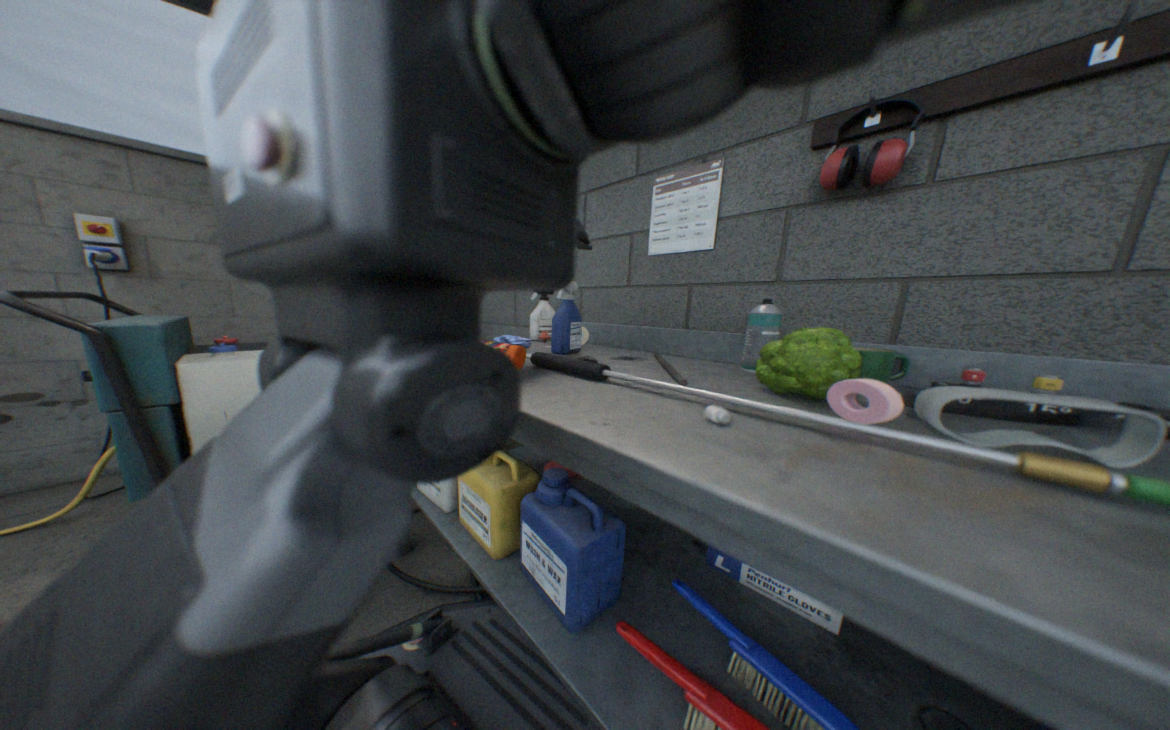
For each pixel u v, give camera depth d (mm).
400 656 550
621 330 1053
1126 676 128
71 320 782
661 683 489
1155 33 437
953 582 162
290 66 152
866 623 205
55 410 1303
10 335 1211
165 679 142
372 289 198
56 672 162
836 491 243
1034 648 143
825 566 195
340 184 142
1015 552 184
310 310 231
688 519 286
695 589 655
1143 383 441
